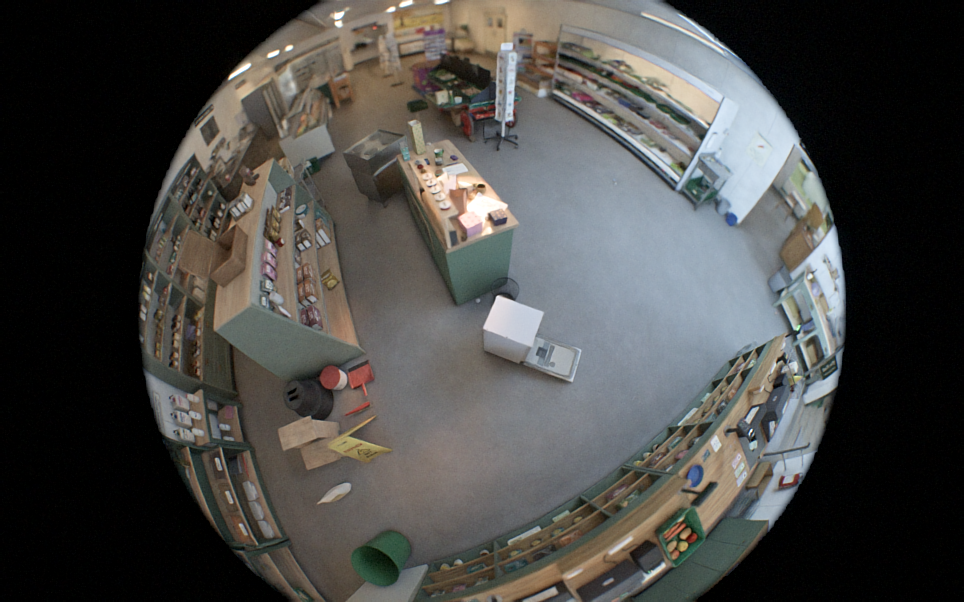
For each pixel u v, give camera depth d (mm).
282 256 1826
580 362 2409
